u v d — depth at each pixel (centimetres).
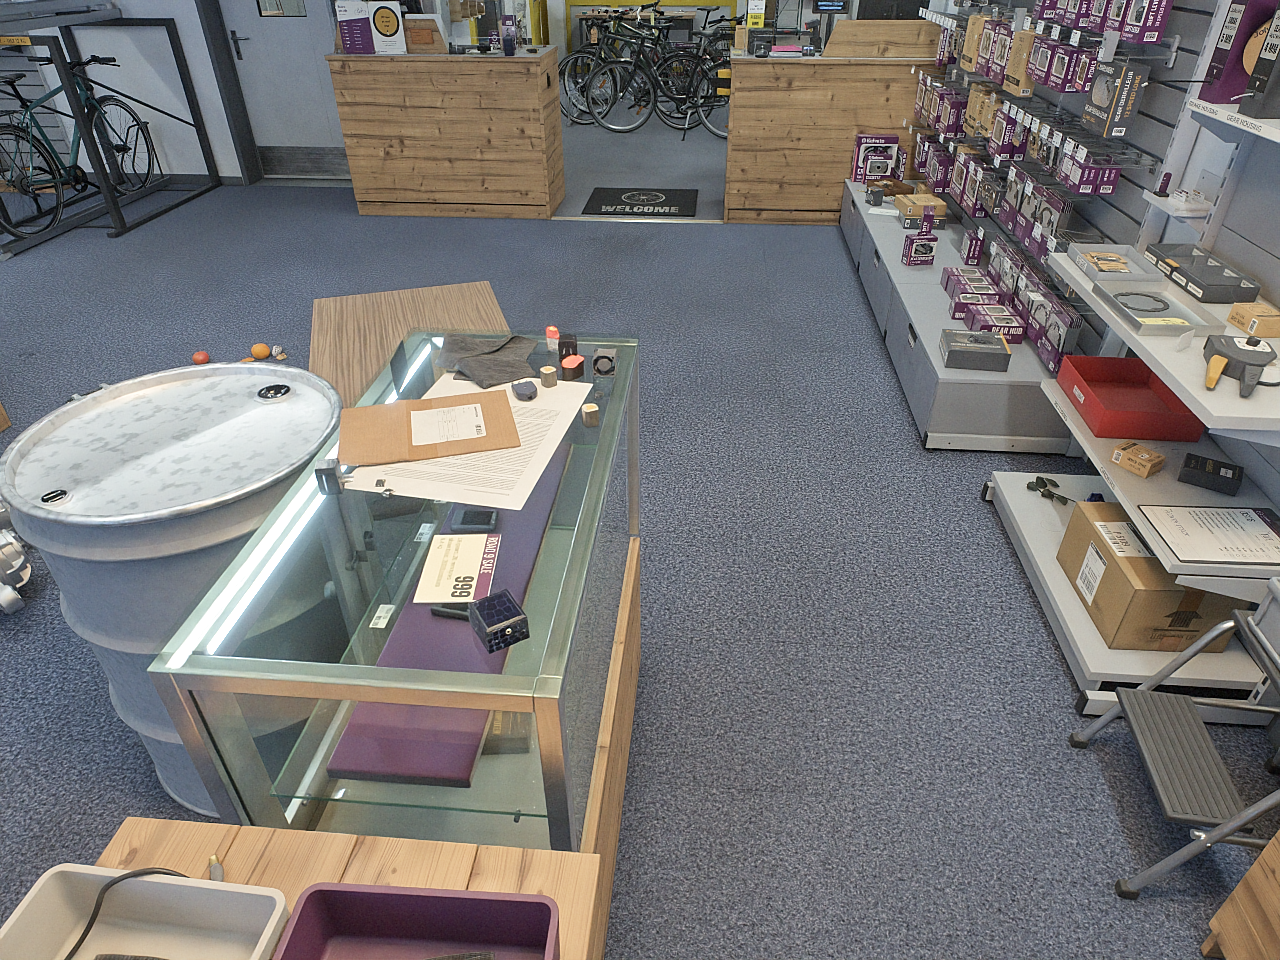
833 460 314.9
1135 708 182.7
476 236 550.2
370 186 579.5
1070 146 268.7
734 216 570.5
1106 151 279.8
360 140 562.1
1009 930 166.3
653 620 241.8
